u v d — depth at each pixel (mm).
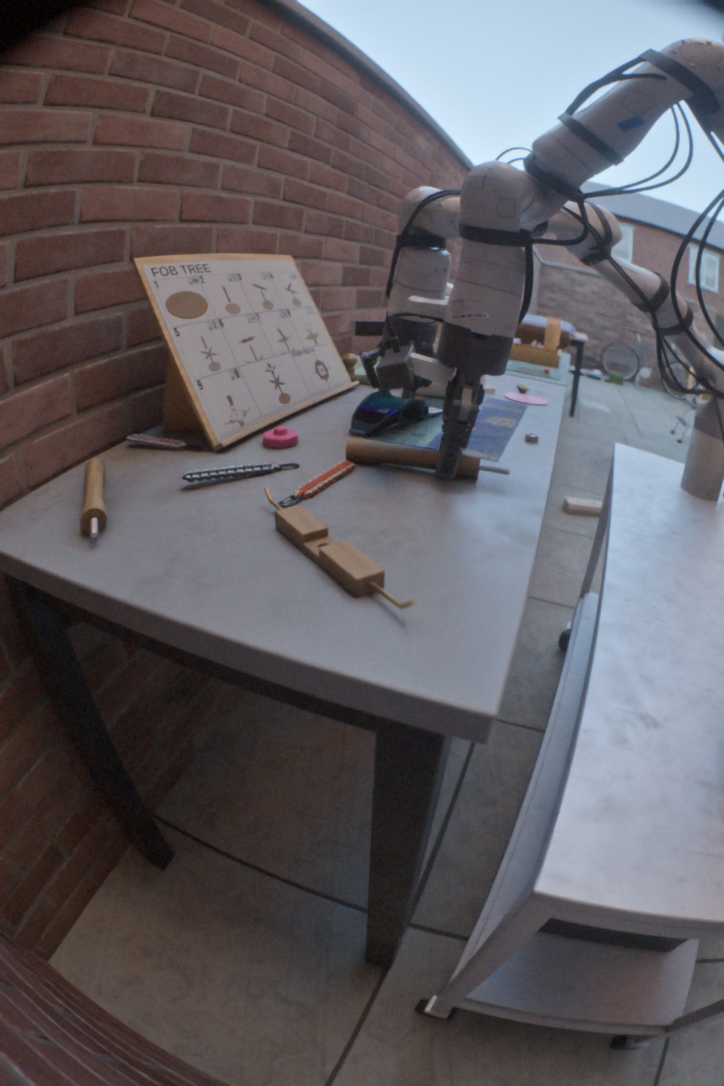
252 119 586
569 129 275
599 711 429
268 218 813
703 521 824
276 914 822
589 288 6715
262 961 727
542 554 2046
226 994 650
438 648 330
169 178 520
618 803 345
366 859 953
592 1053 540
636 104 213
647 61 166
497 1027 624
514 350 1594
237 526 452
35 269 396
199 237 665
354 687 308
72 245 432
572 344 3892
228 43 372
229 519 463
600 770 373
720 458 871
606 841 316
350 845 979
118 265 536
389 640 334
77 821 722
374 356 686
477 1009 524
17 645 571
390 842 451
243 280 702
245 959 725
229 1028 585
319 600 365
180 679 1015
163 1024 556
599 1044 555
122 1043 357
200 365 603
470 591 386
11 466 498
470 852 975
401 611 360
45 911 607
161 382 743
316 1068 538
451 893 891
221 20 305
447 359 480
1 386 434
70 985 531
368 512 486
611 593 592
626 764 377
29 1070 105
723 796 338
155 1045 494
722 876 273
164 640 353
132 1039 428
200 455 612
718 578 648
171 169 510
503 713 1323
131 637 449
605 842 316
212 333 629
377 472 574
